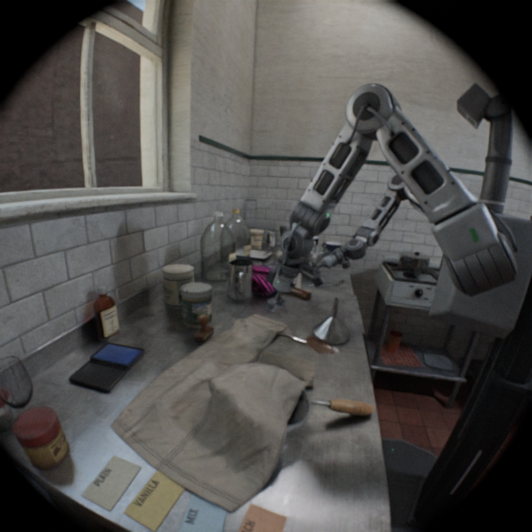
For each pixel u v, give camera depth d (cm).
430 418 155.2
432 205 44.8
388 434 145.1
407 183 47.0
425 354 177.1
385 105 45.8
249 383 47.8
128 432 43.5
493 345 66.9
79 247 64.6
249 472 37.3
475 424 61.5
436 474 76.7
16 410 44.0
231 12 124.8
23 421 34.4
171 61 101.2
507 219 45.7
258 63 170.3
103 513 30.0
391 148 48.6
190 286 80.3
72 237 62.0
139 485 35.0
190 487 35.2
